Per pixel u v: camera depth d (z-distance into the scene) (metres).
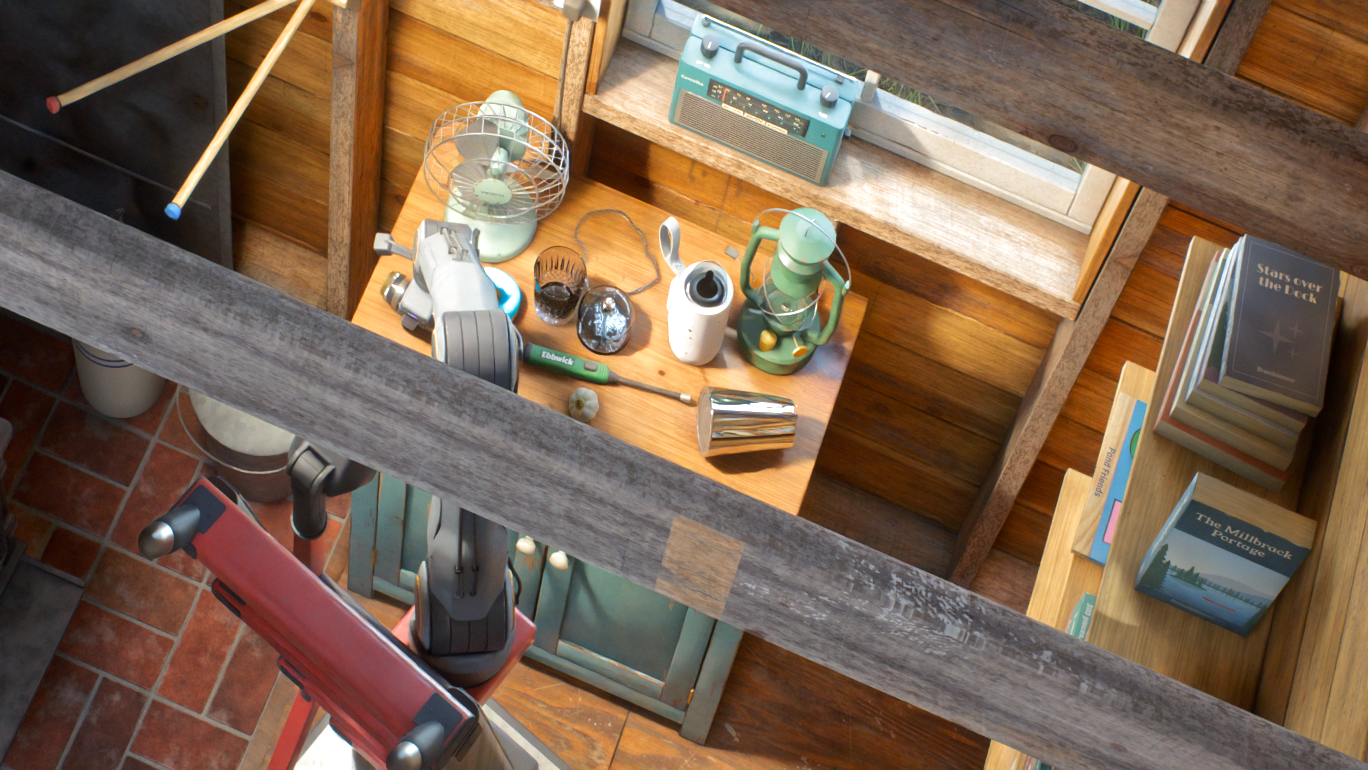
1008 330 4.224
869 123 3.879
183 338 2.295
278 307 2.246
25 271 2.305
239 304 2.241
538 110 4.223
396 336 3.859
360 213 4.482
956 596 2.218
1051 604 3.628
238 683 4.481
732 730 4.585
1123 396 3.432
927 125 3.844
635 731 4.557
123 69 3.658
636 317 3.936
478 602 3.407
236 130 4.613
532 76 4.155
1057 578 3.648
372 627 2.902
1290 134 2.498
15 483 4.590
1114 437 3.401
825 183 3.852
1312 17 3.409
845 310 3.998
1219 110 2.503
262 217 4.818
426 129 4.387
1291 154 2.513
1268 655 2.948
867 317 4.345
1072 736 2.269
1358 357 3.010
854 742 4.610
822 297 4.002
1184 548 2.865
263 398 2.330
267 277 4.805
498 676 3.562
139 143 4.407
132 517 4.592
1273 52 3.490
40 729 4.391
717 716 4.593
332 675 2.891
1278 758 2.194
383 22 4.139
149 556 2.862
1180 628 2.960
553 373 3.870
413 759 2.790
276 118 4.531
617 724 4.558
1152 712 2.196
